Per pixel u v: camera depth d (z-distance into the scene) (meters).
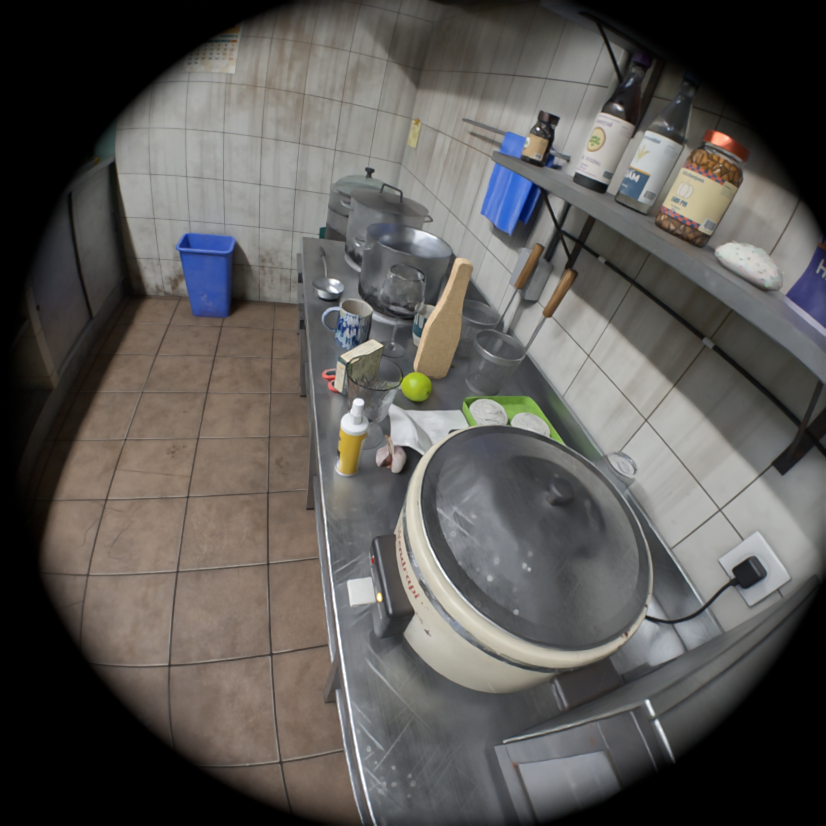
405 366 0.946
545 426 0.853
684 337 0.601
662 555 0.621
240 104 1.676
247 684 0.975
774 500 0.464
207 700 0.910
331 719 0.970
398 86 1.826
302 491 1.504
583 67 0.766
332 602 0.497
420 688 0.442
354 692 0.421
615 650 0.337
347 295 1.143
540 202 0.951
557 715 0.451
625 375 0.719
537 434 0.534
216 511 1.338
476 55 1.240
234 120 1.719
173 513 1.281
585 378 0.819
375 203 1.168
